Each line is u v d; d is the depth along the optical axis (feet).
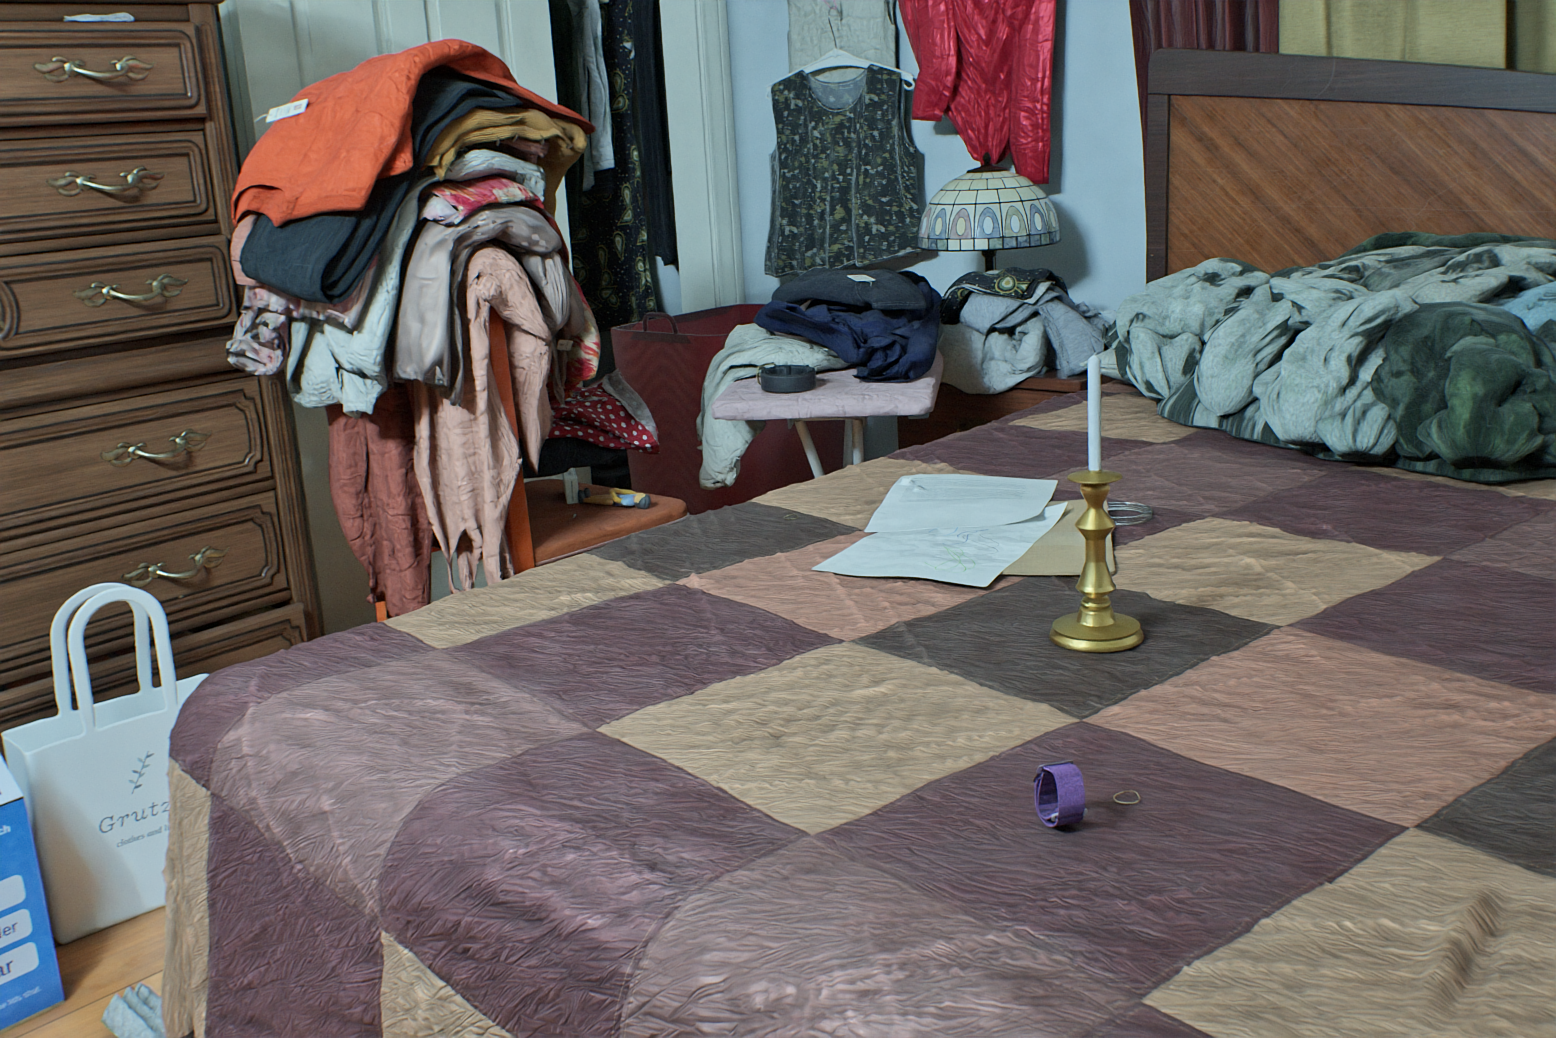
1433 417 6.486
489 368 7.664
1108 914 3.237
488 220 7.488
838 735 4.229
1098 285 11.340
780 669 4.822
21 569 7.559
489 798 4.016
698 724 4.396
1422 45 9.026
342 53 10.559
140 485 7.974
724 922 3.369
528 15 11.679
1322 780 3.823
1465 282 7.188
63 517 7.698
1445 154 8.923
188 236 8.081
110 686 7.843
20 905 6.646
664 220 13.585
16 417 7.520
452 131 7.454
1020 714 4.322
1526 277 7.255
